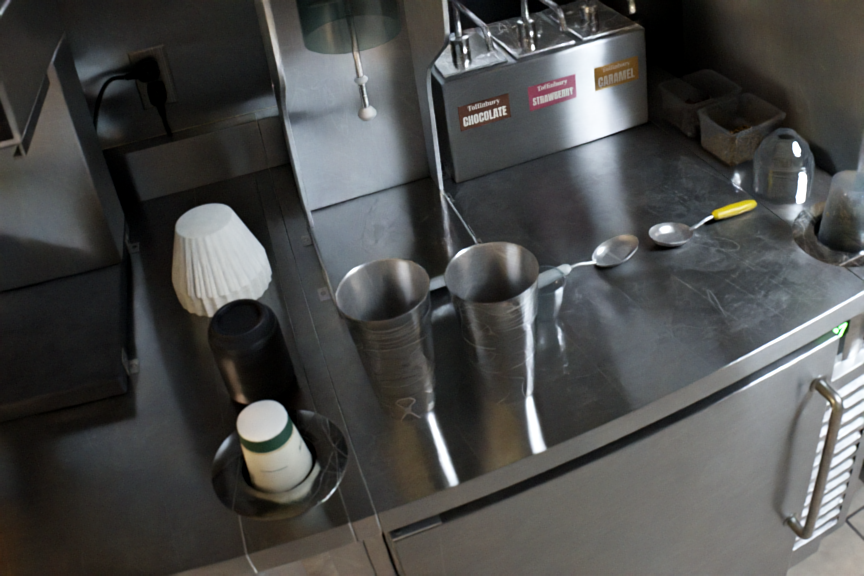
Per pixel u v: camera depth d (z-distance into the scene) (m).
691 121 1.372
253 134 1.367
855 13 1.122
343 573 0.806
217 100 1.364
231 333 0.847
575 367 0.895
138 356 0.948
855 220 1.101
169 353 0.954
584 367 0.893
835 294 0.951
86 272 1.077
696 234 1.110
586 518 0.862
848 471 1.202
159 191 1.323
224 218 1.051
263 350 0.857
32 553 0.645
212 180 1.359
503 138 1.308
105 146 1.301
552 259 1.094
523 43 1.336
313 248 1.163
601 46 1.336
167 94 1.321
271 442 0.738
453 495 0.751
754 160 1.273
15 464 0.759
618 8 1.656
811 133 1.273
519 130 1.317
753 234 1.093
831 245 1.138
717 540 1.016
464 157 1.288
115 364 0.894
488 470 0.763
